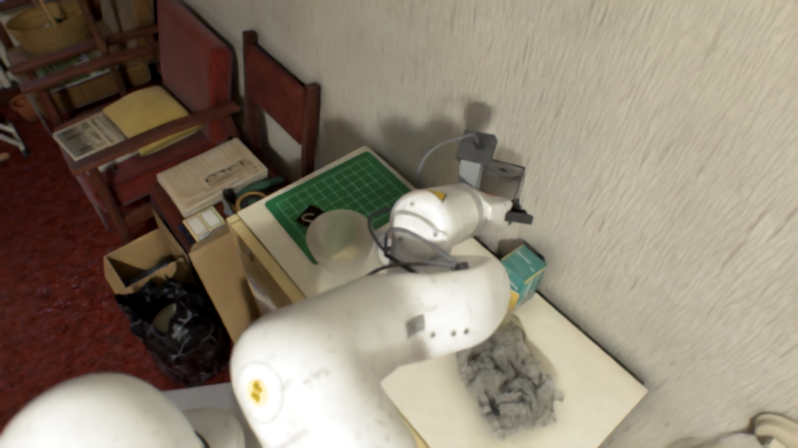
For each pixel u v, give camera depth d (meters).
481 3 0.825
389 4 1.010
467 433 0.875
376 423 0.314
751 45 0.557
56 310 1.898
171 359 1.530
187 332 1.530
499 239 1.105
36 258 2.043
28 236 2.112
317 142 1.635
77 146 1.829
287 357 0.313
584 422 0.892
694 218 0.713
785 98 0.557
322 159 1.671
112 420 0.283
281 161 2.012
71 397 0.285
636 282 0.855
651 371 0.932
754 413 0.796
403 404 0.904
